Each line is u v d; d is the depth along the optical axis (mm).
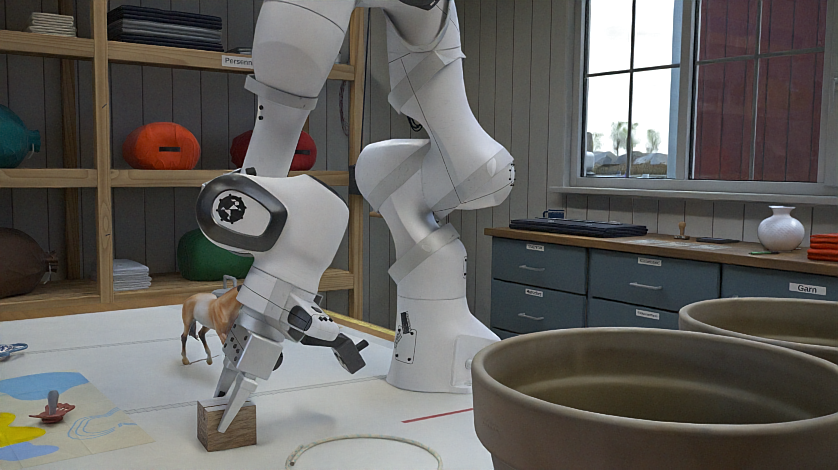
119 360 1357
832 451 412
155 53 3121
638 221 3688
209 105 3882
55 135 3471
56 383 1209
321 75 977
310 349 1455
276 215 926
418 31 1099
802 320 792
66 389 1178
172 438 974
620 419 407
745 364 590
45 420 1019
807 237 3042
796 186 3113
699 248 2925
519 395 448
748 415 581
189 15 3308
